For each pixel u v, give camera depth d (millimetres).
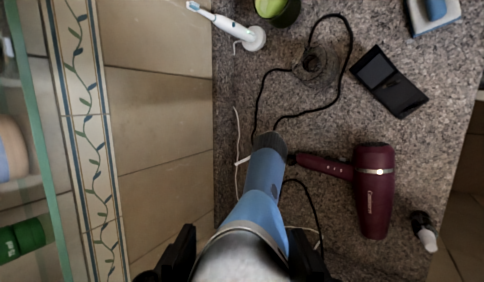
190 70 519
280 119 583
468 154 988
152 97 441
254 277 120
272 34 556
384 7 423
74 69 320
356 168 449
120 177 406
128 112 402
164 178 496
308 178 576
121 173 406
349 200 528
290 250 129
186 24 489
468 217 795
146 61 418
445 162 416
